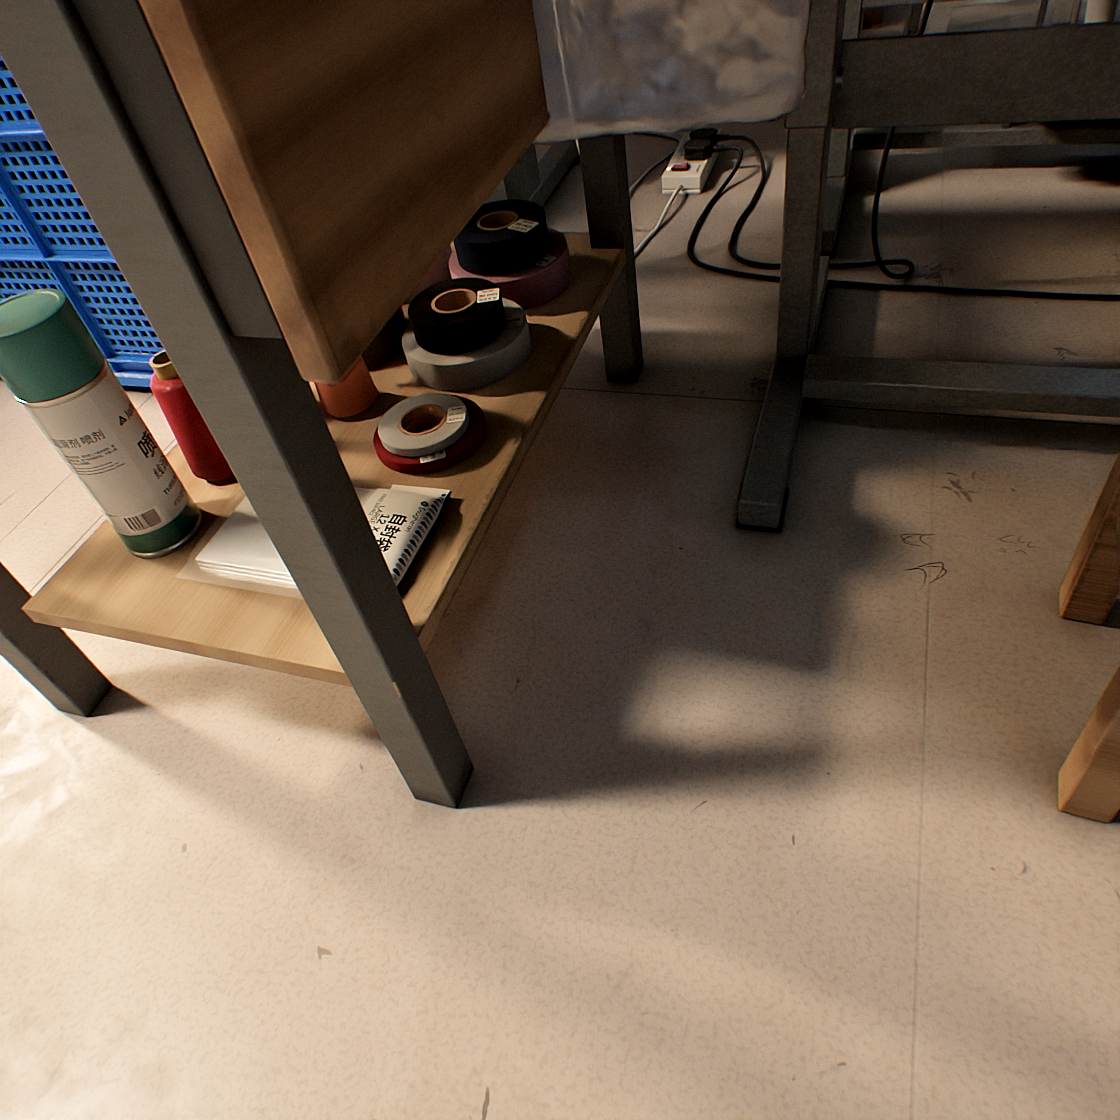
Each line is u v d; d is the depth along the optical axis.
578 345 0.821
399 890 0.640
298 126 0.286
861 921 0.576
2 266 1.128
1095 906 0.561
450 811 0.680
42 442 1.167
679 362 1.075
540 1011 0.567
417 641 0.575
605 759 0.692
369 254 0.336
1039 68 0.758
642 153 1.566
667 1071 0.531
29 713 0.821
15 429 1.202
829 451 0.915
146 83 0.290
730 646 0.753
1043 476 0.842
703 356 1.076
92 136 0.309
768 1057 0.529
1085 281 1.067
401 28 0.337
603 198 0.892
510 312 0.808
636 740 0.701
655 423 0.994
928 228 1.218
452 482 0.688
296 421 0.419
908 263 1.139
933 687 0.694
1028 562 0.770
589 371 1.090
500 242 0.824
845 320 1.085
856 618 0.754
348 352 0.331
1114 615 0.717
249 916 0.643
